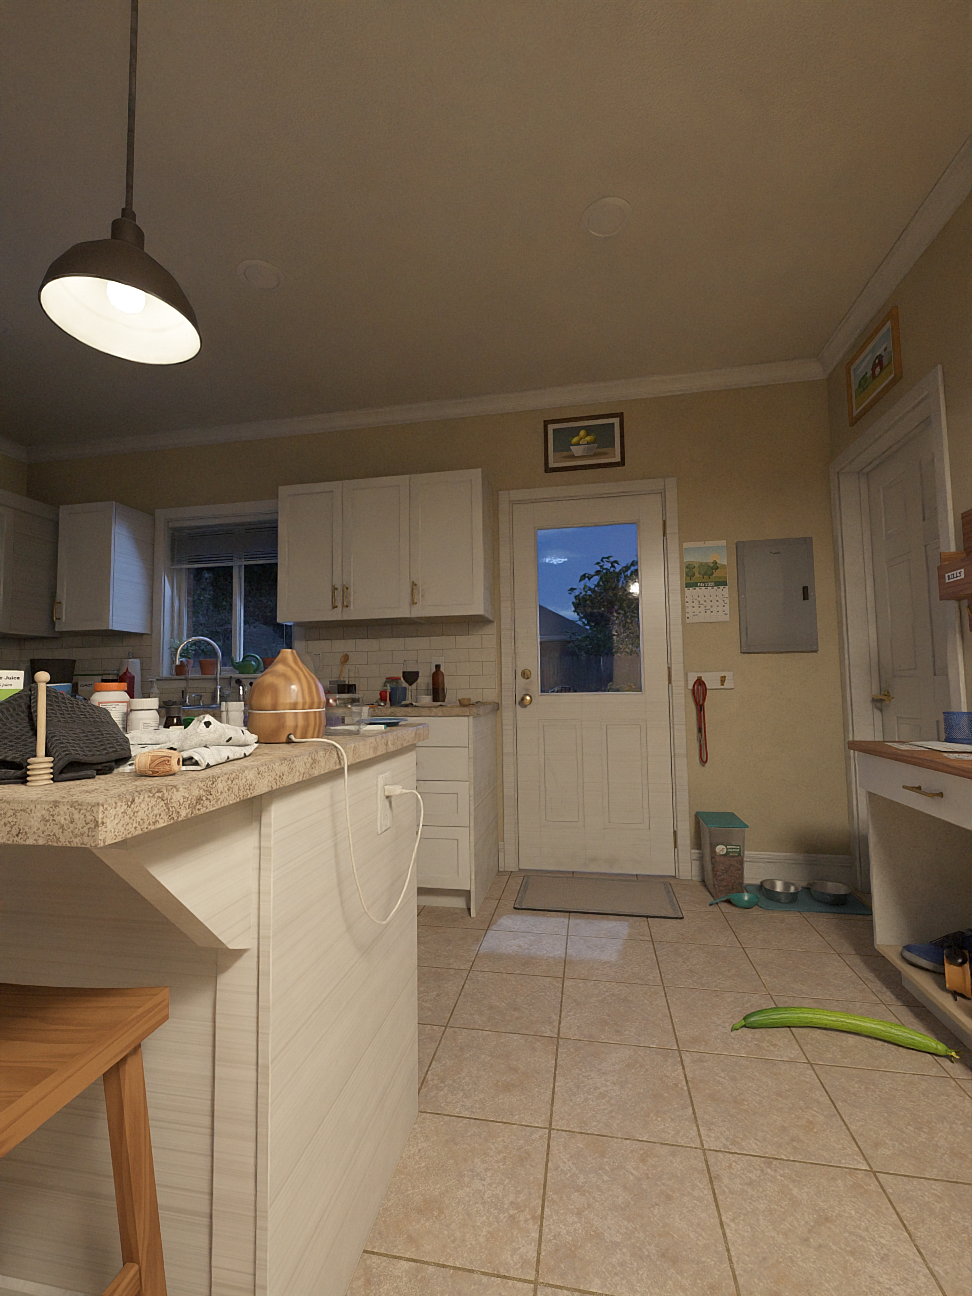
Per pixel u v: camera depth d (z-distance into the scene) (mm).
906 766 1595
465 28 1392
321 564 2988
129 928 789
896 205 1929
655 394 3020
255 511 3424
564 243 2074
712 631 2898
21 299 2326
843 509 2742
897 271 2169
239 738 716
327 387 3040
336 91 1535
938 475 1959
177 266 2158
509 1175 1135
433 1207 1068
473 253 2115
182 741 637
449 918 2402
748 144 1703
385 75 1496
